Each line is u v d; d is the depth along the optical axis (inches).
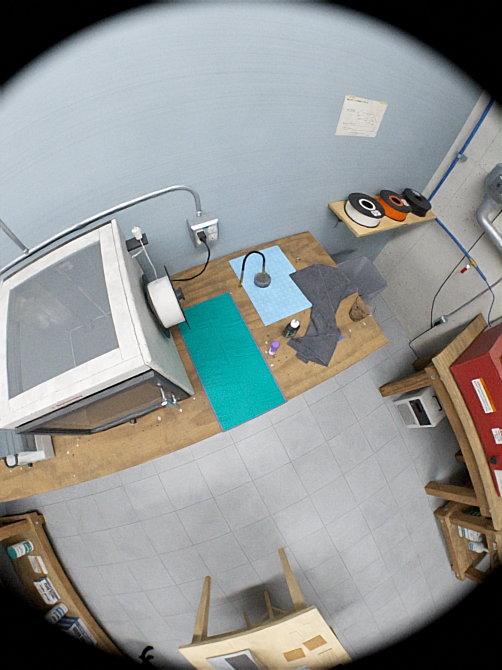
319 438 61.32
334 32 10.39
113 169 19.07
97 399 15.00
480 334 39.01
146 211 26.21
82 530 46.76
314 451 59.91
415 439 60.29
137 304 17.37
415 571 41.05
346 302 38.29
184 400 31.58
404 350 72.08
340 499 54.22
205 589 38.04
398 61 13.32
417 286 62.55
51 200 17.91
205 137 20.37
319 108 20.33
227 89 15.73
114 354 14.80
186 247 35.61
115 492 53.10
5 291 16.74
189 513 52.40
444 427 61.28
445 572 38.28
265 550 48.46
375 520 50.86
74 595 32.51
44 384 13.67
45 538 40.08
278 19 9.00
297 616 21.21
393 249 65.79
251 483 56.39
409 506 51.67
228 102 17.20
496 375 25.96
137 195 23.51
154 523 50.46
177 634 33.60
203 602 32.63
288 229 42.33
